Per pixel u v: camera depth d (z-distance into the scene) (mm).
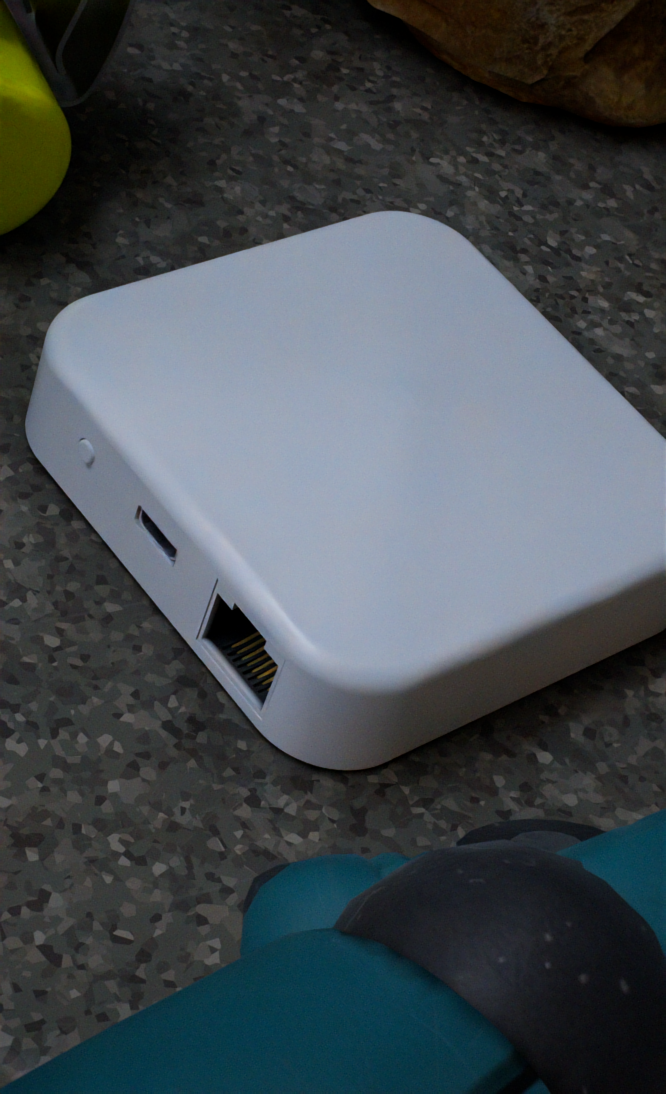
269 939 148
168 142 345
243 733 273
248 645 278
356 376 291
